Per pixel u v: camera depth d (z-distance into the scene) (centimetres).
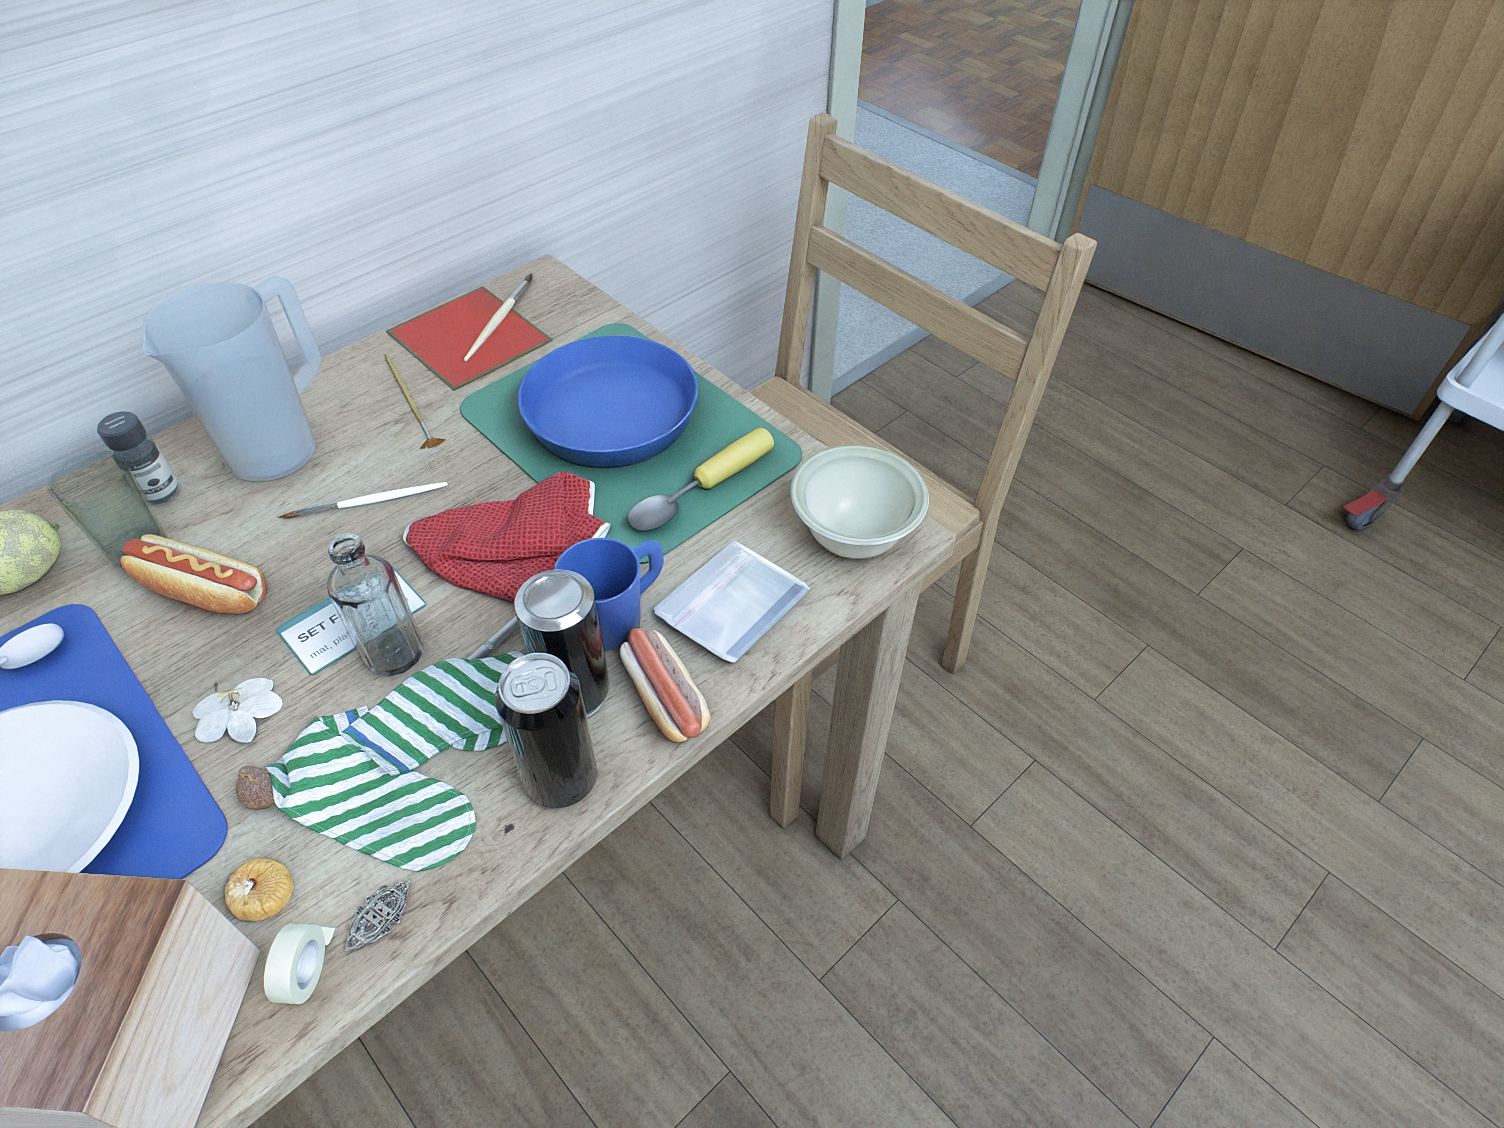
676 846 160.8
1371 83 196.5
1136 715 177.5
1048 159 258.3
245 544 104.7
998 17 383.9
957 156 311.5
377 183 120.5
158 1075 64.4
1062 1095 137.2
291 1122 134.5
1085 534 206.2
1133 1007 144.8
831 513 106.5
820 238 148.2
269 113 107.5
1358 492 214.7
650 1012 144.0
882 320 254.7
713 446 114.6
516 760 80.1
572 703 75.7
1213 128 220.8
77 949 65.9
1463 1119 135.5
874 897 155.4
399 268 129.2
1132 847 161.1
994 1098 136.9
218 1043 71.4
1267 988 146.7
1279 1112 136.0
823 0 154.5
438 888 80.4
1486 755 172.5
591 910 153.8
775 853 160.1
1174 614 192.5
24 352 103.9
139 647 95.9
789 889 156.2
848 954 149.6
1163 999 145.6
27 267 99.7
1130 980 147.3
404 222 126.0
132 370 112.7
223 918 71.2
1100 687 181.4
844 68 164.8
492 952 149.5
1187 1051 141.0
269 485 110.5
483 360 124.9
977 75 349.9
